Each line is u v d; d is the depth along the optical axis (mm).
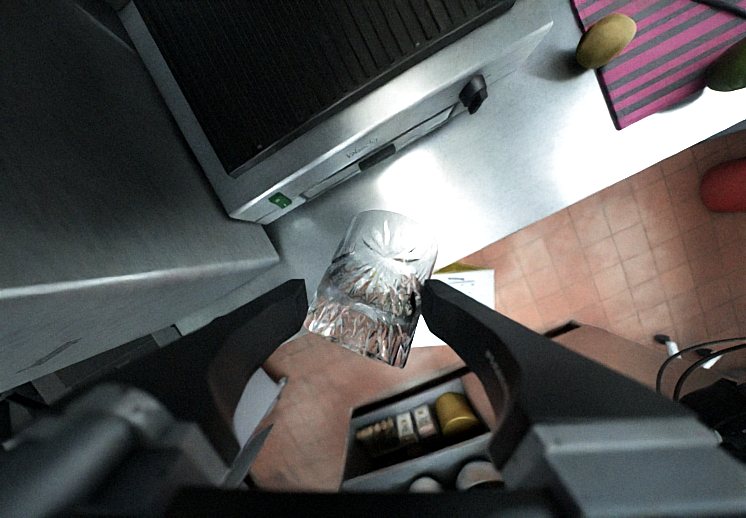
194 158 218
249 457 960
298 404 1399
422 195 293
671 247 1056
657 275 1086
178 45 179
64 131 112
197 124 205
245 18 172
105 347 225
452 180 287
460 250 302
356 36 170
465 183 286
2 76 95
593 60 232
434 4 160
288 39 172
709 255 1046
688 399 244
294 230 315
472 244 299
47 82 114
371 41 170
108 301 109
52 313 88
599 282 1116
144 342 399
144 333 273
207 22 174
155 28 178
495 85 228
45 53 120
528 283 1148
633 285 1104
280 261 325
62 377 434
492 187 284
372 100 190
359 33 170
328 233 312
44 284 81
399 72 180
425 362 1275
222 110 189
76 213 102
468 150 278
